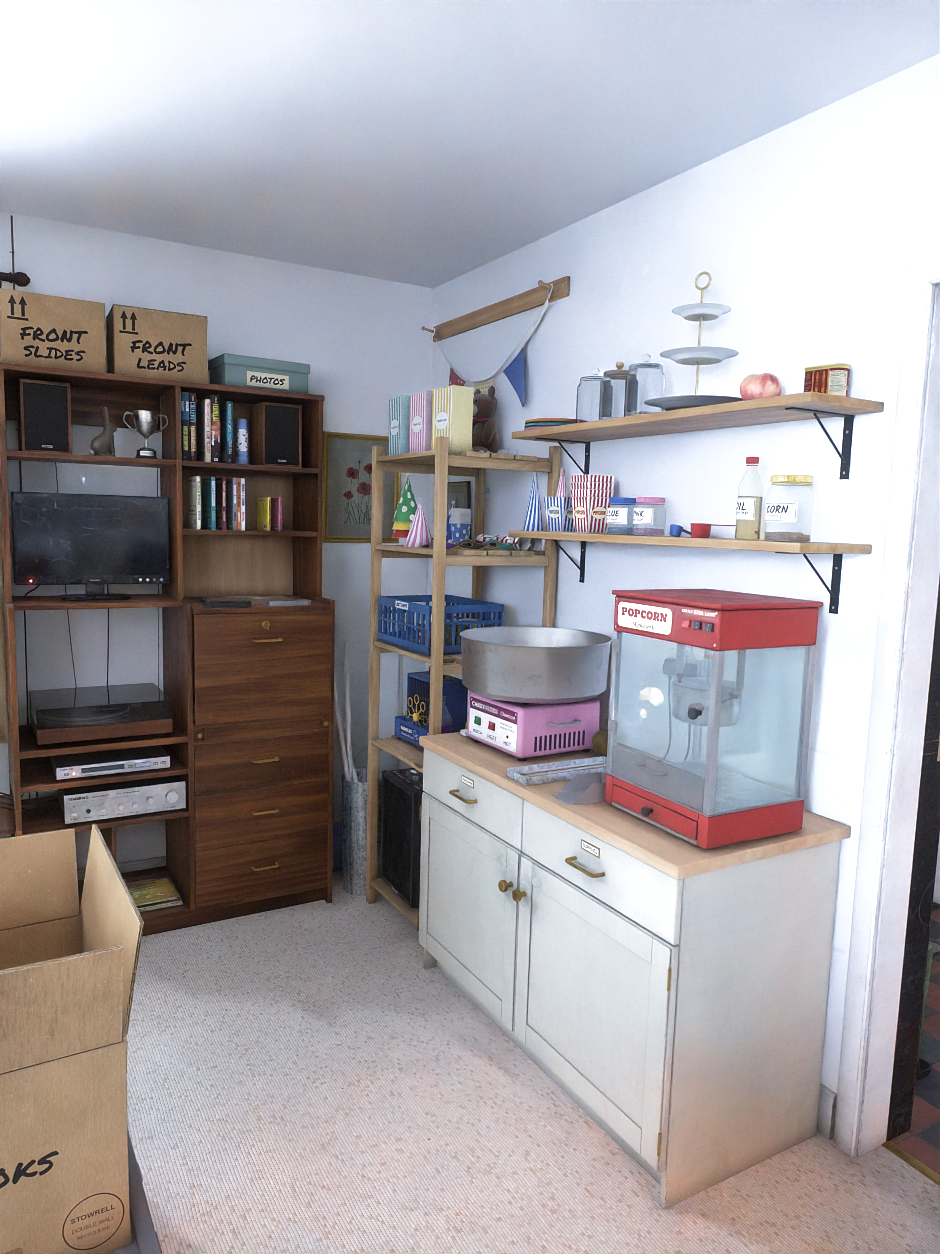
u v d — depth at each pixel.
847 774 2.090
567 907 2.157
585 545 2.933
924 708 2.014
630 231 2.686
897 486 1.934
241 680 3.095
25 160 2.534
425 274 3.591
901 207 1.917
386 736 3.955
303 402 3.346
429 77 1.991
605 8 1.705
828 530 2.110
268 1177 1.981
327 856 3.369
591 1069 2.103
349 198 2.761
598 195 2.675
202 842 3.115
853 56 1.852
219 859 3.154
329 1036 2.526
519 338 3.238
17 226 3.001
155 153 2.458
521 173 2.524
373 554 3.235
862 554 2.033
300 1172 1.999
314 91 2.072
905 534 1.920
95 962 1.181
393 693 3.947
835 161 2.056
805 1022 2.095
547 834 2.228
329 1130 2.139
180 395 3.027
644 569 2.688
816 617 1.954
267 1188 1.949
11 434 3.067
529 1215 1.894
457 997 2.752
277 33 1.828
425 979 2.854
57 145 2.423
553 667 2.479
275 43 1.867
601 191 2.642
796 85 1.979
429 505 3.914
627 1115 1.991
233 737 3.126
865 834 2.038
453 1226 1.859
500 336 3.351
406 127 2.249
